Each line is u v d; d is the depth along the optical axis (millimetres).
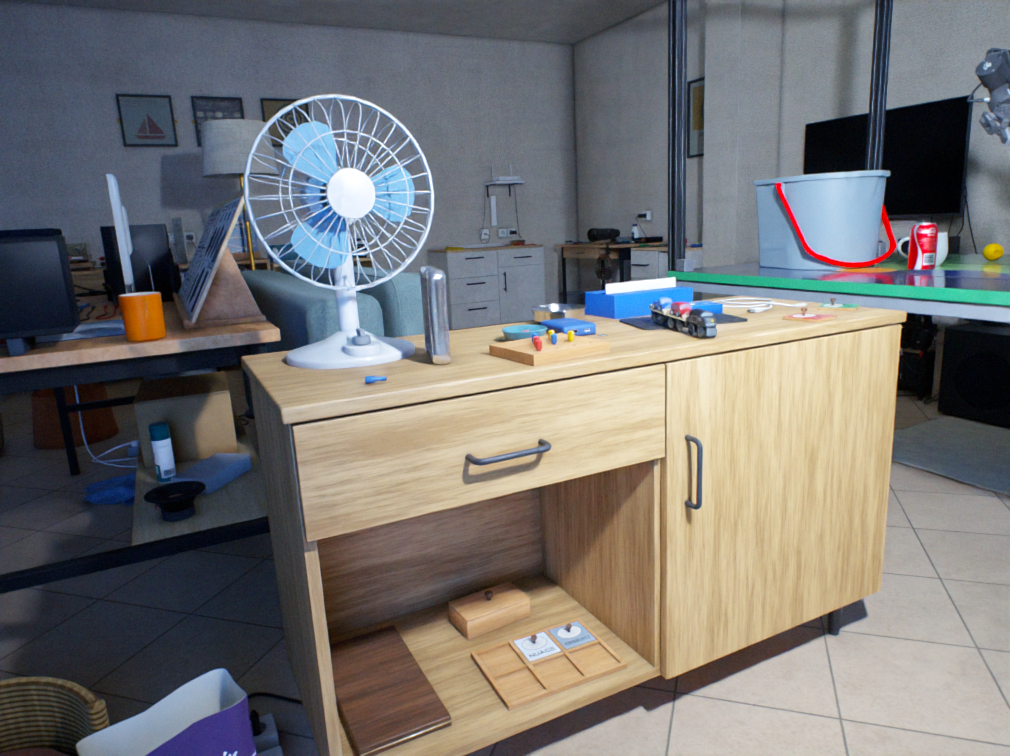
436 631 1428
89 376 1410
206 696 1039
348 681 1254
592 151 6271
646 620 1279
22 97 4578
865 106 3880
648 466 1205
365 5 4908
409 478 964
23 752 1254
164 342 1429
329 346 1155
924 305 1480
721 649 1321
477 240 6216
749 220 4436
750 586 1326
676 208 2129
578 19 5520
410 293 1706
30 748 1270
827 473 1370
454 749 1105
